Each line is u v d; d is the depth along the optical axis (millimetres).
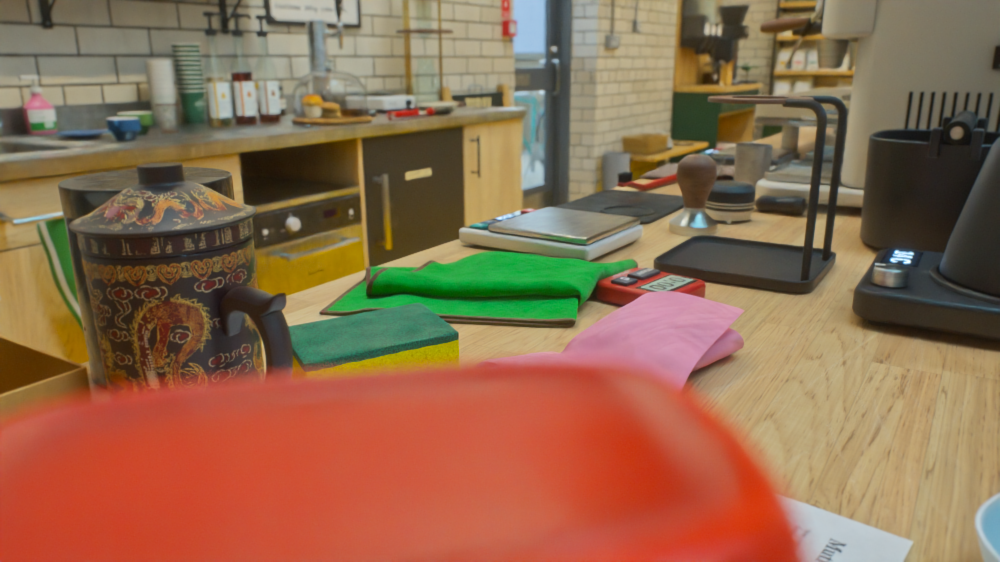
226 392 80
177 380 363
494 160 3228
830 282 700
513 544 56
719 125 7578
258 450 69
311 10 3058
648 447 69
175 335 357
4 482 64
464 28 3948
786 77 7349
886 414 439
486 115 3093
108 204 360
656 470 66
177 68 2500
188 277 353
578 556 53
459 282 632
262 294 352
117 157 1808
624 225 823
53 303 1751
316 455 69
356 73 3337
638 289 624
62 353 1786
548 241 781
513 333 574
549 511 60
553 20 5300
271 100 2539
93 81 2375
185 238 348
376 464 67
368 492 63
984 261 552
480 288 625
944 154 742
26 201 1669
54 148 1910
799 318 603
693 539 54
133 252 342
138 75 2496
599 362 86
